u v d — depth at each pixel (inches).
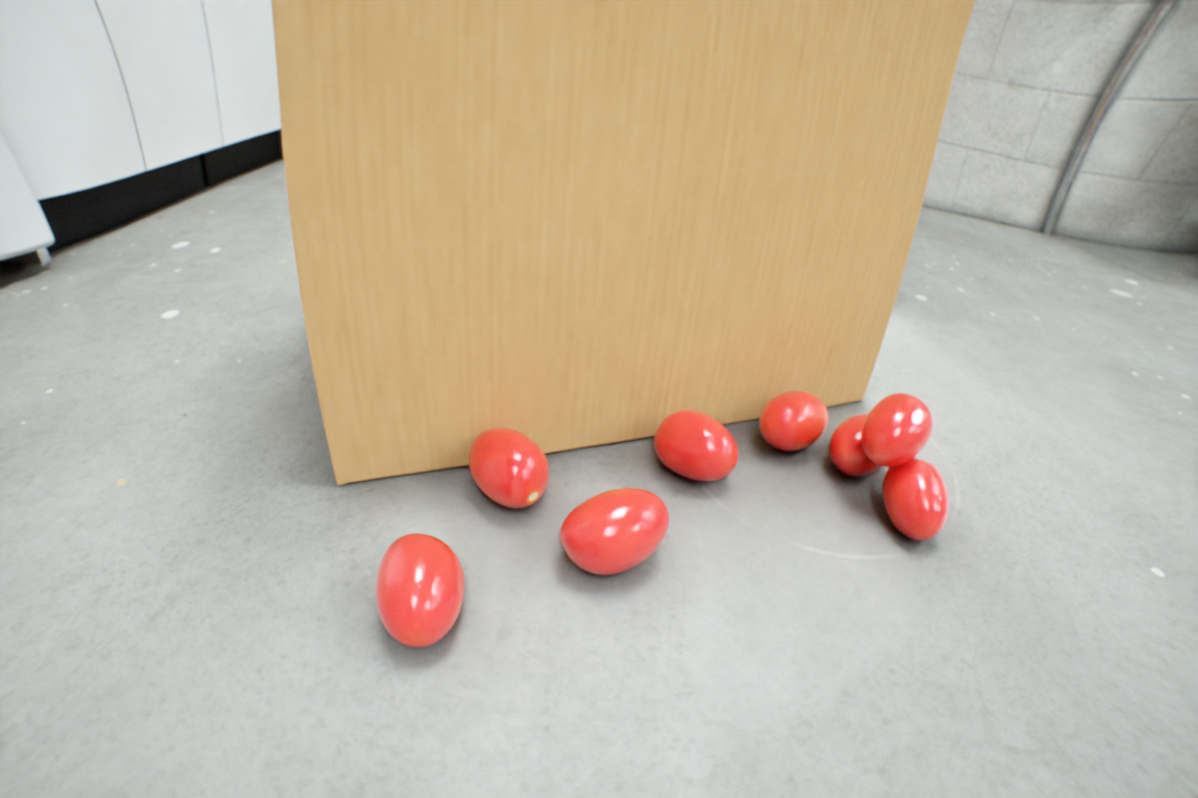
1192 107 53.38
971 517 16.87
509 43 11.75
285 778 9.30
